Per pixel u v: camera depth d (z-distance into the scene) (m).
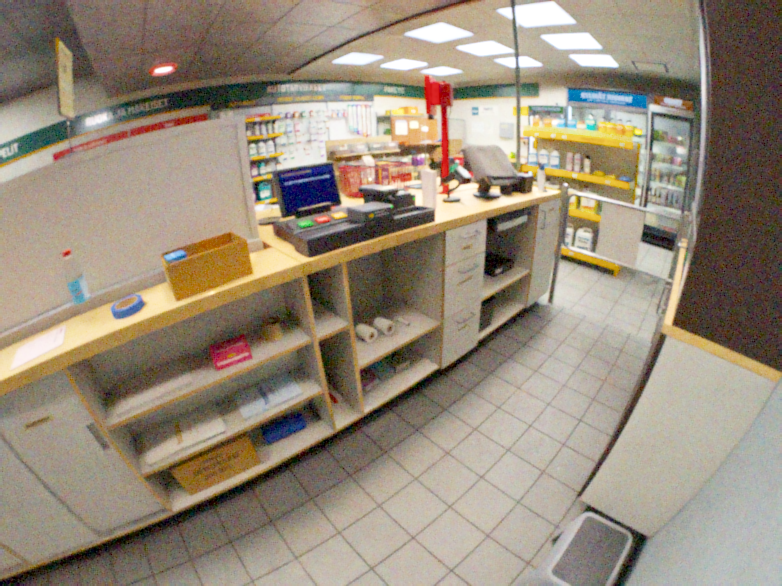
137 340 0.915
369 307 1.936
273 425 1.316
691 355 0.586
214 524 1.008
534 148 3.313
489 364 1.937
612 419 1.409
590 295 2.640
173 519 0.980
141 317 0.735
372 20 2.487
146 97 3.148
